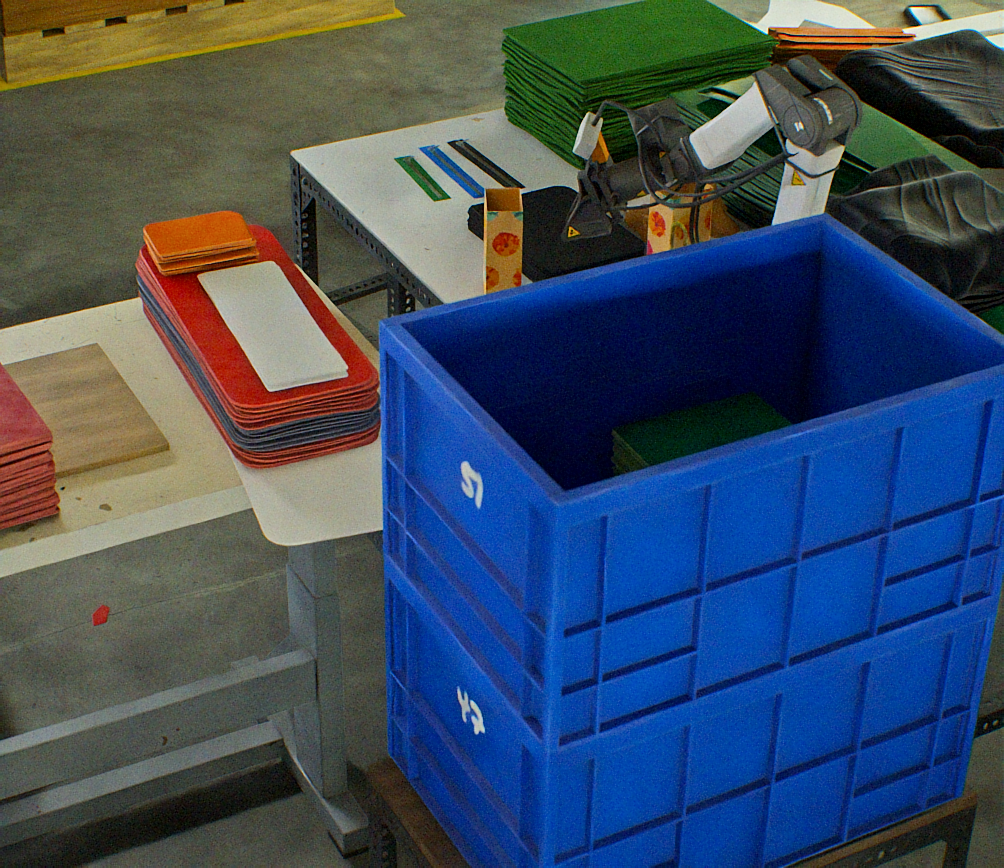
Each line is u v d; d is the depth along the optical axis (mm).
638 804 2266
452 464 2207
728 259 2437
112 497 2657
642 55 3488
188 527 3919
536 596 2094
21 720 3441
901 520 2241
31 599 3722
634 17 3636
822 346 2547
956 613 2349
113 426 2778
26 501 2564
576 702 2135
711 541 2112
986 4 6321
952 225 2960
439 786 2496
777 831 2414
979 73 3519
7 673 3545
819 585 2228
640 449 2404
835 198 3041
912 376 2393
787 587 2205
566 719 2141
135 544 3870
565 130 3507
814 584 2224
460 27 6082
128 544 3870
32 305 4638
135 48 5821
